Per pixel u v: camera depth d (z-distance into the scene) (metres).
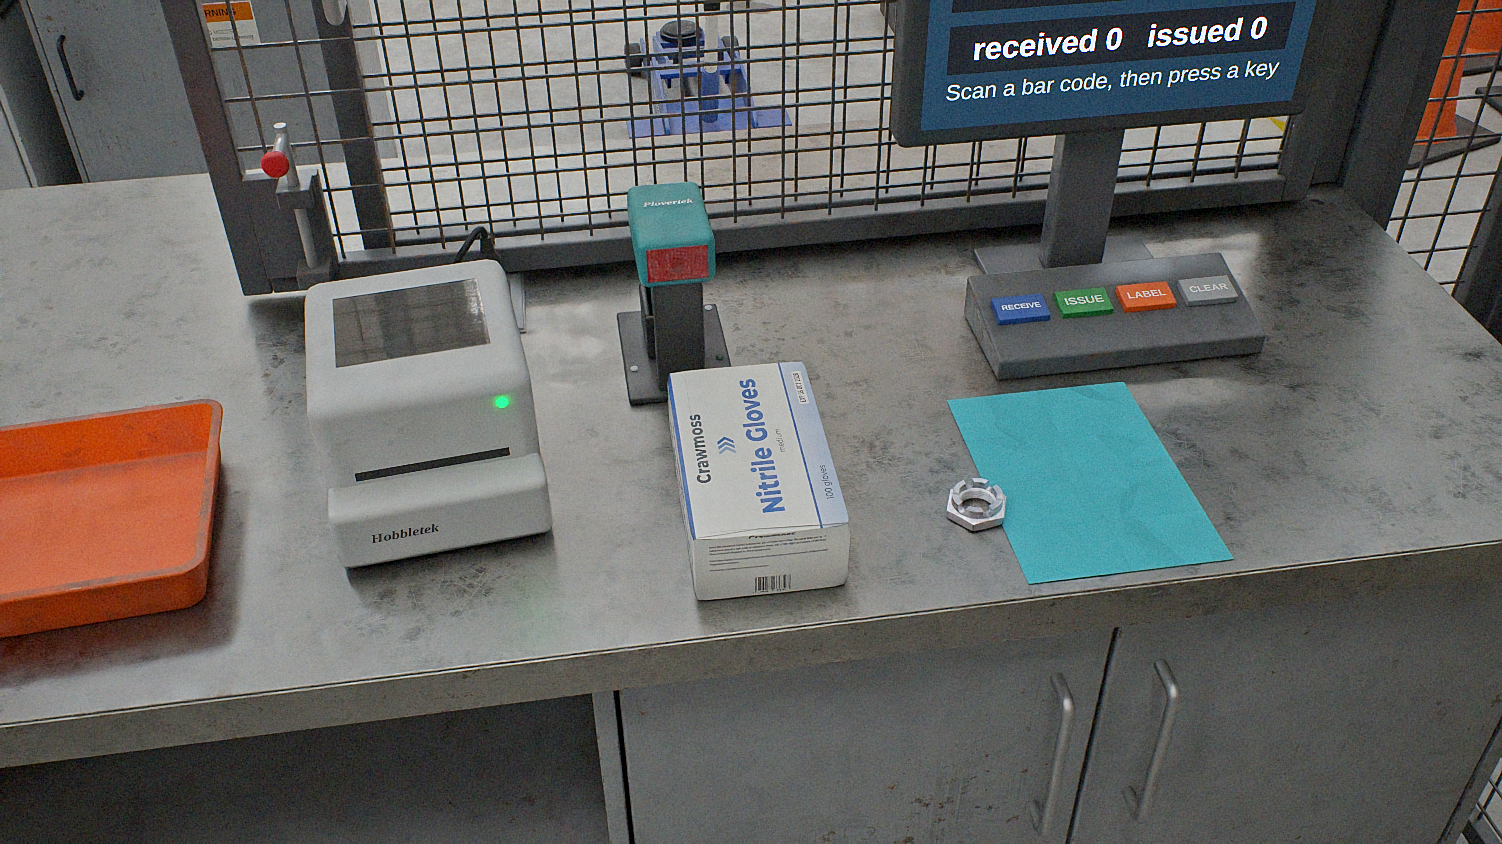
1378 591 1.113
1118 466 1.174
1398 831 1.431
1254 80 1.278
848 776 1.229
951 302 1.377
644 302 1.285
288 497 1.158
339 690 1.001
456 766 1.466
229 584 1.078
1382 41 1.446
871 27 4.321
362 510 1.053
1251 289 1.389
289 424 1.236
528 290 1.405
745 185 1.572
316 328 1.109
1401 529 1.110
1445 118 3.596
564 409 1.248
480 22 4.394
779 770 1.209
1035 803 1.294
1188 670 1.210
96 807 1.431
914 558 1.091
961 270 1.424
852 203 1.478
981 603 1.052
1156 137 1.445
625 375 1.278
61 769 1.469
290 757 1.478
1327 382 1.265
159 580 1.027
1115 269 1.342
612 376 1.287
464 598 1.062
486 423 1.070
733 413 1.134
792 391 1.156
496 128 1.329
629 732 1.146
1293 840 1.411
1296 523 1.117
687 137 1.668
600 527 1.124
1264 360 1.293
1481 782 1.397
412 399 1.043
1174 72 1.260
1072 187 1.344
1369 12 1.431
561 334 1.342
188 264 1.453
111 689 0.995
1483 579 1.124
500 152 1.644
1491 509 1.127
